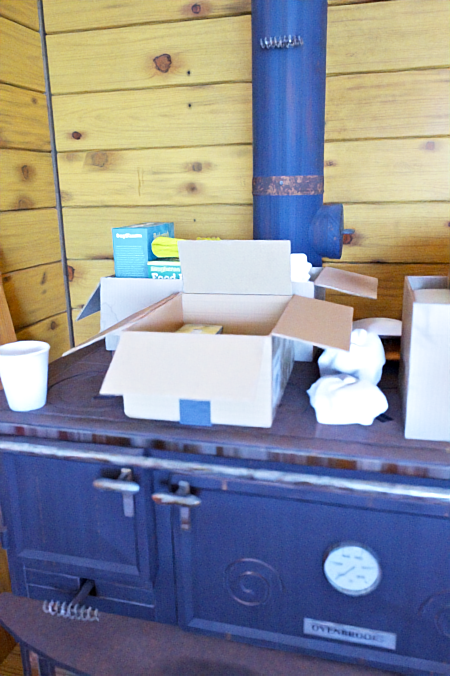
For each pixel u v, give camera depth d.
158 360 0.771
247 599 0.855
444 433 0.759
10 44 1.651
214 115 1.744
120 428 0.823
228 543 0.838
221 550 0.844
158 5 1.703
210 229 1.840
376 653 0.822
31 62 1.752
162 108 1.779
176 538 0.856
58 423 0.846
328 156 1.689
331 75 1.644
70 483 0.885
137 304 1.165
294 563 0.817
